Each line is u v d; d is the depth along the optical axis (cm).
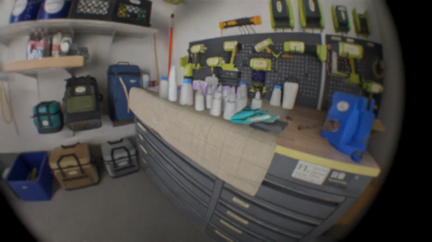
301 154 17.7
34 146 49.2
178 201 58.9
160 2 130.6
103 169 95.6
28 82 47.2
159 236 42.7
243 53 84.7
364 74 22.2
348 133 11.1
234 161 27.6
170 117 48.4
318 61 46.5
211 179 39.7
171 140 47.7
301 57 54.7
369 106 7.6
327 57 41.6
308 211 12.3
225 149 30.0
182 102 54.4
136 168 103.8
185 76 119.5
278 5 52.4
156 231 46.5
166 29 145.1
